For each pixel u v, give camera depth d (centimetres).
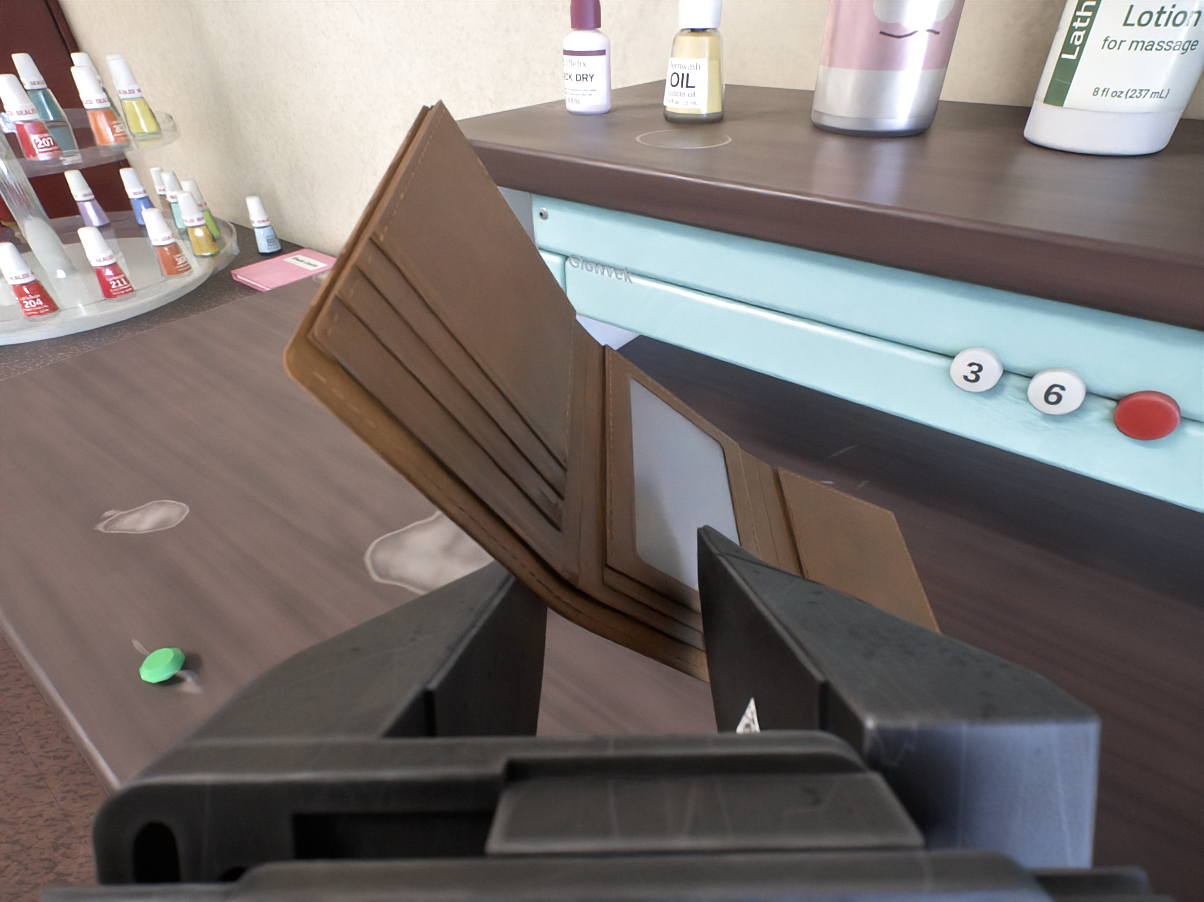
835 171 24.9
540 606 11.8
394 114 68.7
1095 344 20.0
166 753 5.2
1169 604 31.5
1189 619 30.7
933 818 5.5
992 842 5.5
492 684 8.4
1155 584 32.5
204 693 28.3
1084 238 18.3
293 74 76.0
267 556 35.0
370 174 76.4
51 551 35.5
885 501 37.9
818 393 47.8
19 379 51.2
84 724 27.1
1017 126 31.6
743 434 43.7
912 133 30.1
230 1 76.4
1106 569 33.4
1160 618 30.8
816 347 25.9
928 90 28.9
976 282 20.5
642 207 26.7
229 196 101.2
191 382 50.4
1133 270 17.9
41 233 77.4
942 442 42.6
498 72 57.7
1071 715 5.4
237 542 35.9
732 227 24.7
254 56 78.9
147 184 118.7
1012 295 20.8
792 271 24.9
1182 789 24.4
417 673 6.5
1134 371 19.7
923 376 23.8
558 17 51.4
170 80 94.5
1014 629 30.4
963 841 5.5
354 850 5.1
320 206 86.5
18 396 49.1
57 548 35.7
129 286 72.1
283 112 81.0
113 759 25.9
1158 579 32.8
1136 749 25.7
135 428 45.3
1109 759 25.3
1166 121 25.3
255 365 52.6
